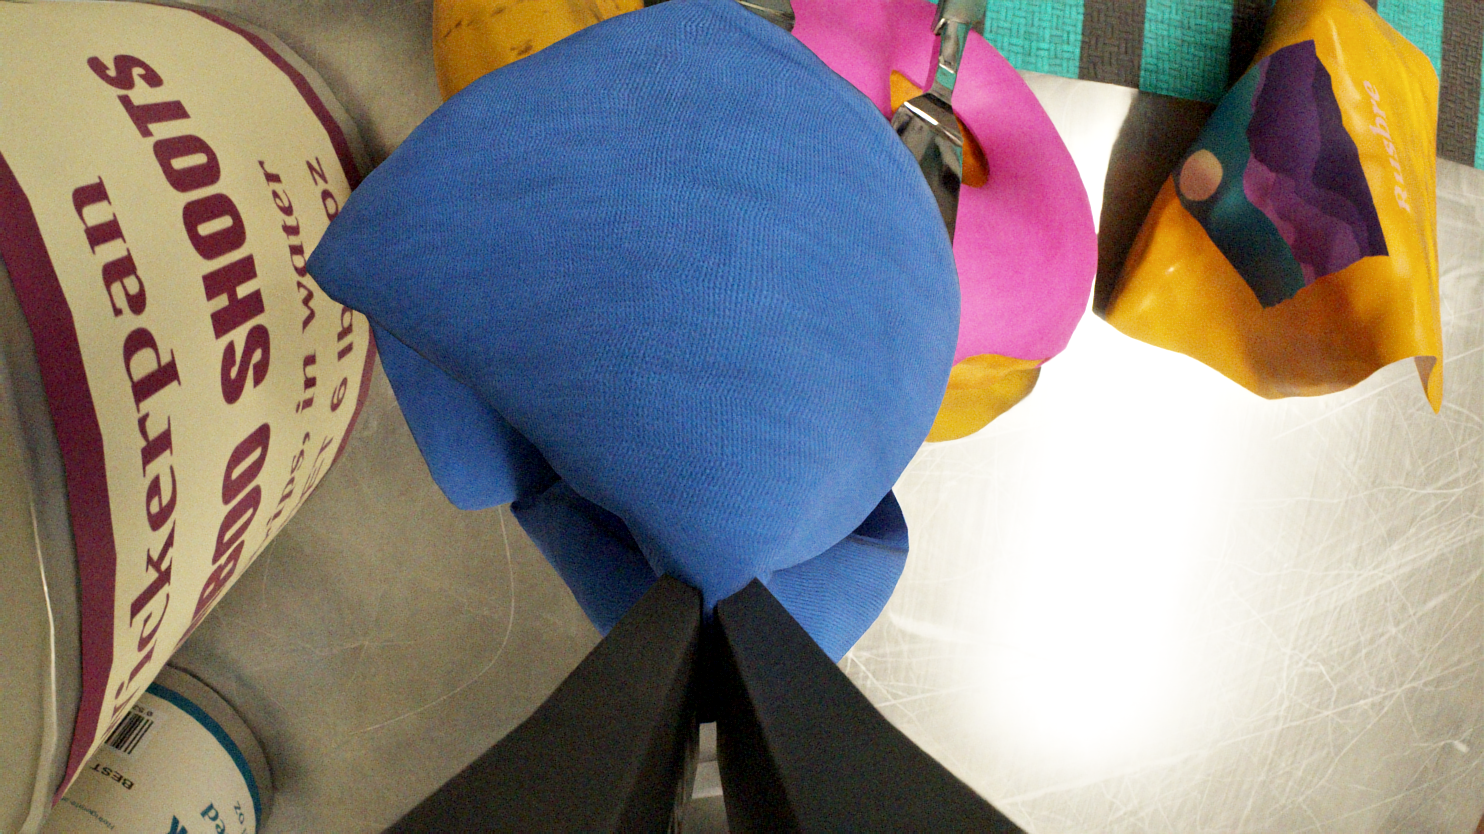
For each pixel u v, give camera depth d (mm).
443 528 309
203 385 174
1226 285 270
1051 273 216
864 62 203
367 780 333
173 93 189
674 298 129
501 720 327
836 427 127
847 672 324
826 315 132
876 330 137
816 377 127
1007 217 214
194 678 320
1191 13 272
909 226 148
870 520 168
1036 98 257
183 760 289
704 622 111
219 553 195
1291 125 239
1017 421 304
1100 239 291
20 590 124
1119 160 285
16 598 125
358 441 302
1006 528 313
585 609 145
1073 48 274
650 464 118
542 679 323
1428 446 309
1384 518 316
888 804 78
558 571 176
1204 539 315
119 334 147
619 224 136
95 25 184
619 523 151
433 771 332
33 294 126
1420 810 350
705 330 126
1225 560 317
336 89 276
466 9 187
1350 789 345
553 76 149
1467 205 288
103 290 144
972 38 250
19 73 142
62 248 135
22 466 117
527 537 311
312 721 327
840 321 133
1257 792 342
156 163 170
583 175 140
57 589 124
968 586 317
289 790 334
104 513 140
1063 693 328
